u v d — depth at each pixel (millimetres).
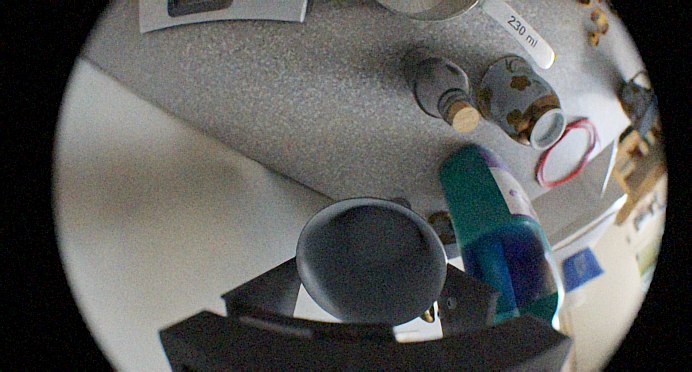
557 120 110
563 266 891
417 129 208
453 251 321
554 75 130
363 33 135
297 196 283
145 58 112
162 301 101
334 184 280
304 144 227
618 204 347
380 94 179
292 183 289
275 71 159
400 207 91
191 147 199
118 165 112
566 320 1057
